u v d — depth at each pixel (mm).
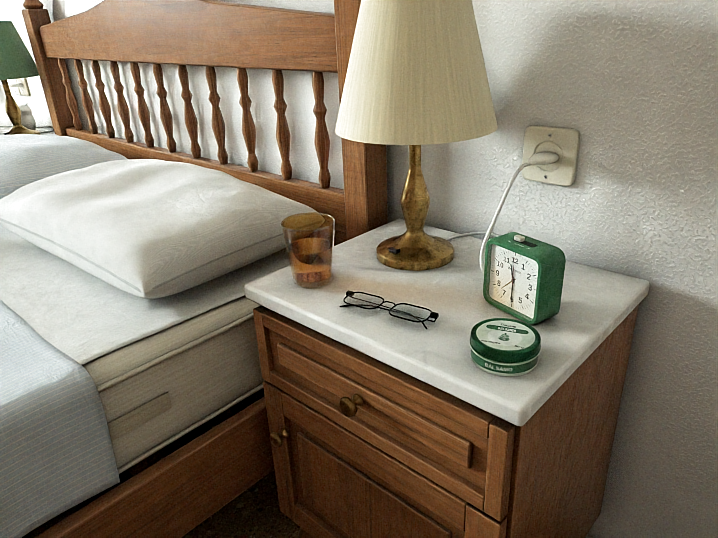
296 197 1171
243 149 1352
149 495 832
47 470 733
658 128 724
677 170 725
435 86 695
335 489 845
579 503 841
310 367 780
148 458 1352
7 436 682
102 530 787
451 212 992
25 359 787
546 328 674
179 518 887
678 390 821
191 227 906
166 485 850
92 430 765
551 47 781
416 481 696
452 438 629
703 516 862
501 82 847
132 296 957
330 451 830
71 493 765
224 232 928
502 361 581
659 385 838
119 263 852
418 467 684
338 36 930
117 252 859
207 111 1402
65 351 803
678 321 788
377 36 702
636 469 913
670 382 826
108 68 1677
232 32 1134
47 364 770
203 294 951
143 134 1668
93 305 932
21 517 722
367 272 840
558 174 825
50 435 723
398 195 1063
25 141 1556
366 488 785
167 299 941
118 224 914
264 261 1070
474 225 968
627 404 884
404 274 828
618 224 799
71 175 1176
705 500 851
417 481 695
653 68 705
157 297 856
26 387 717
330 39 963
